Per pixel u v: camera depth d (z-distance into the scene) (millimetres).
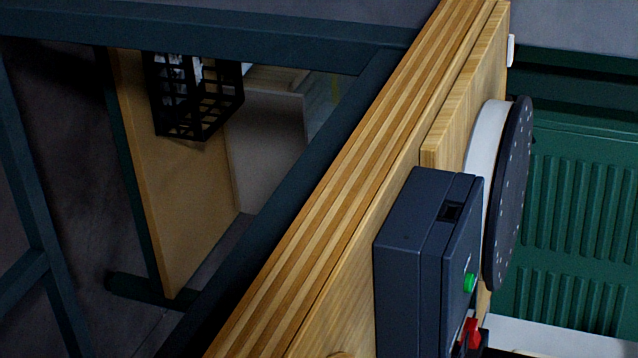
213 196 1593
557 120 1013
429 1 843
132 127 1300
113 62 1238
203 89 1465
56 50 1335
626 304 1124
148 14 866
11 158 1082
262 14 843
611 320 1149
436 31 667
